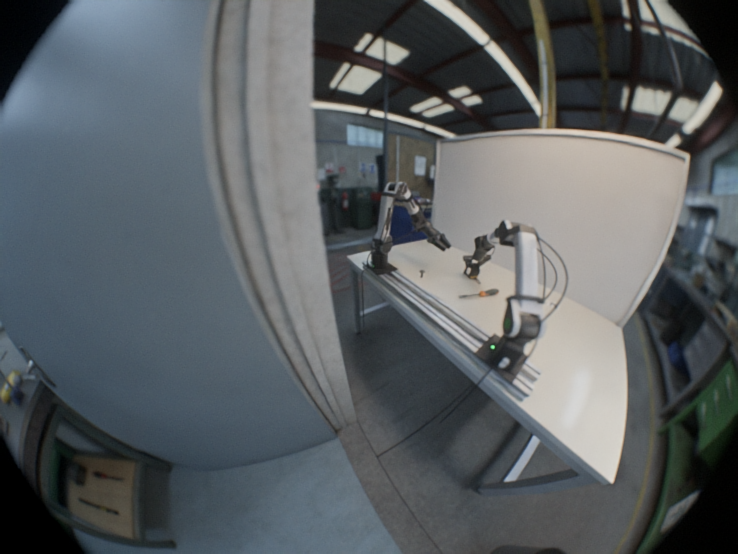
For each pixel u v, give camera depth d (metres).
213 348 0.234
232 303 0.225
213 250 0.185
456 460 0.576
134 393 0.163
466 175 1.015
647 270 0.259
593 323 0.445
